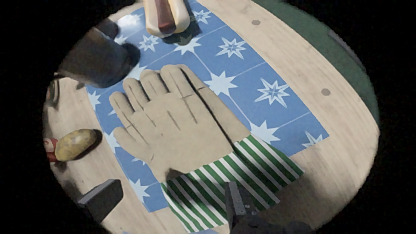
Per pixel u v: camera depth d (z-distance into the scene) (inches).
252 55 7.23
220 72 7.41
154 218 7.23
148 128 6.67
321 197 5.99
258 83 7.01
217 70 7.45
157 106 6.66
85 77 6.87
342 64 37.08
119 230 7.52
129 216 7.50
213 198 5.80
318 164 6.22
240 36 7.60
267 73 6.99
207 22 7.94
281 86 6.80
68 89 9.52
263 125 6.75
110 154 8.13
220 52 7.55
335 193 5.88
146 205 7.27
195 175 6.10
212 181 5.95
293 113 6.57
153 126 6.65
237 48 7.41
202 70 7.60
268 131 6.68
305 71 6.79
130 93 7.20
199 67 7.65
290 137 6.48
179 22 6.54
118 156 7.88
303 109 6.51
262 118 6.79
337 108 6.34
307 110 6.47
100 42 6.14
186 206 5.91
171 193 6.15
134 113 6.93
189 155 6.13
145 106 6.86
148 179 7.41
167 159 6.28
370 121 5.93
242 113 6.98
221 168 5.92
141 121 6.80
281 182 6.06
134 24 8.97
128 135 6.83
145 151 6.53
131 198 7.59
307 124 6.41
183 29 7.23
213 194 5.84
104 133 8.23
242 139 6.66
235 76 7.25
